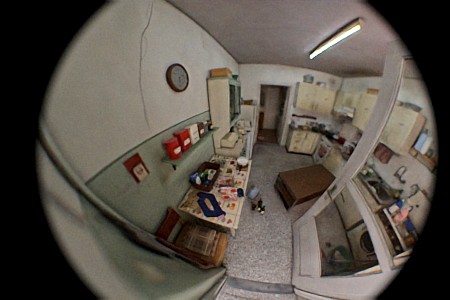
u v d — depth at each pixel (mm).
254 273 829
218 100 1269
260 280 749
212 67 1192
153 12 240
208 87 1192
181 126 904
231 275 815
